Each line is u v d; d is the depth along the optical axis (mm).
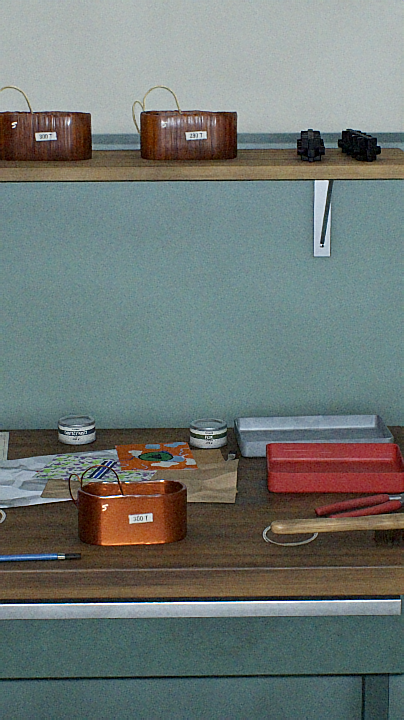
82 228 2833
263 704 3058
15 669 2325
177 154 2644
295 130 2800
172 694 3049
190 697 3051
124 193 2820
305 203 2831
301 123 2798
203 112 2694
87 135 2649
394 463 2691
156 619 2311
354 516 2426
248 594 2260
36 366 2891
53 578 2248
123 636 2317
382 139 2807
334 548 2321
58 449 2790
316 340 2891
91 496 2320
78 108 2783
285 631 2320
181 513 2345
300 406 2919
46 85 2773
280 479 2550
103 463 2697
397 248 2854
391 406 2923
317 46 2767
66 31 2752
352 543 2340
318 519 2319
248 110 2790
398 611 2289
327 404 2919
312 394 2914
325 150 2770
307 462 2701
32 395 2904
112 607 2278
